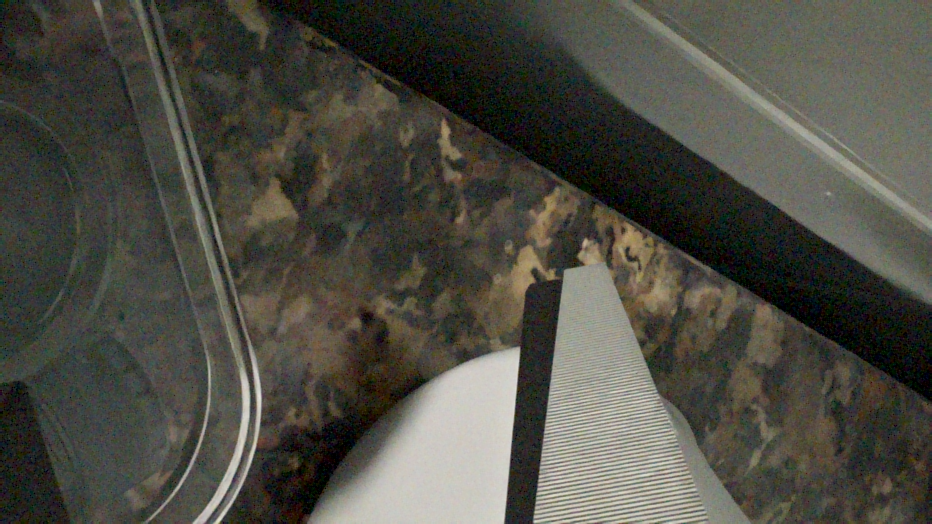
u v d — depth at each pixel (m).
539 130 0.333
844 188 0.296
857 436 0.292
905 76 0.233
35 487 0.090
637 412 0.066
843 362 0.287
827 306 0.394
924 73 0.229
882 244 0.323
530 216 0.237
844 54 0.233
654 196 0.352
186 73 0.199
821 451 0.286
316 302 0.215
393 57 0.319
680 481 0.058
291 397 0.215
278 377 0.213
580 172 0.355
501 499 0.200
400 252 0.223
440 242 0.227
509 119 0.333
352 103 0.215
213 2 0.200
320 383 0.218
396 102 0.219
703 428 0.266
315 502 0.220
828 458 0.288
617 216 0.249
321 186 0.214
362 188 0.218
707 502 0.199
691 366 0.263
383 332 0.223
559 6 0.256
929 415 0.305
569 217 0.242
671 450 0.061
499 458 0.204
